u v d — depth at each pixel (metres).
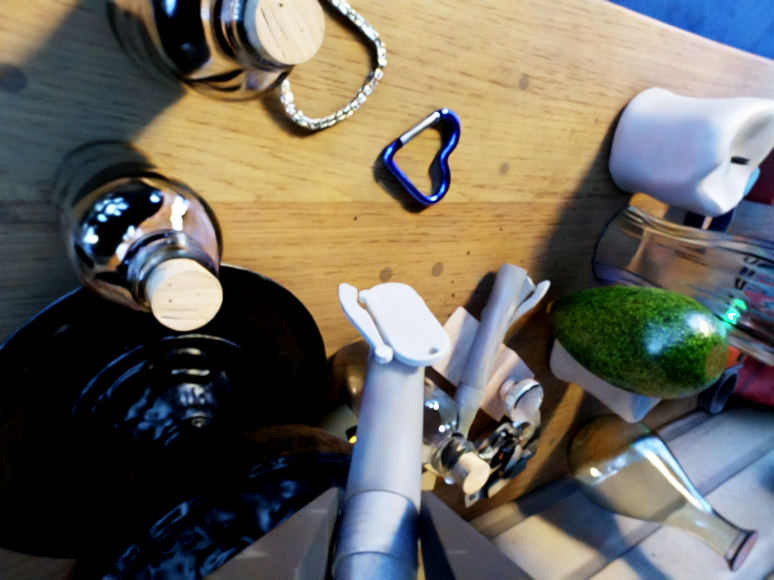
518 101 0.290
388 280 0.286
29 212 0.178
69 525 0.222
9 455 0.199
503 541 0.445
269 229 0.232
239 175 0.215
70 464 0.218
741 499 0.551
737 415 0.713
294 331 0.249
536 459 0.479
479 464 0.219
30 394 0.196
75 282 0.195
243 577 0.076
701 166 0.306
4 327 0.188
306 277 0.254
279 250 0.239
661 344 0.286
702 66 0.383
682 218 0.459
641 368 0.294
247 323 0.241
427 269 0.300
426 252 0.295
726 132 0.299
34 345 0.185
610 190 0.377
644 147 0.334
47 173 0.177
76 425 0.204
